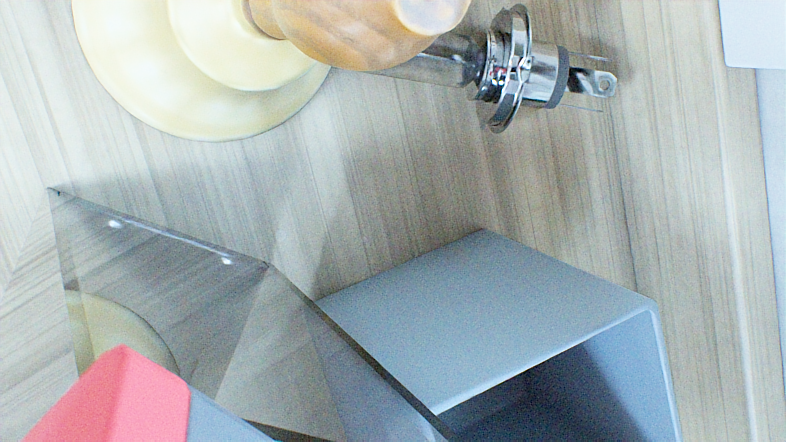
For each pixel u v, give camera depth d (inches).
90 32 9.60
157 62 9.27
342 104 11.25
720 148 10.99
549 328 9.13
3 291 10.07
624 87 12.36
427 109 11.75
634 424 10.49
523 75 10.36
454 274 11.15
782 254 11.68
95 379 2.11
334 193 11.47
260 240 11.19
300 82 10.39
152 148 10.41
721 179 11.14
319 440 4.94
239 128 10.46
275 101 10.28
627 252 13.65
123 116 10.20
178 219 10.71
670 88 11.46
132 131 10.28
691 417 13.54
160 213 10.61
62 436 2.02
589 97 12.76
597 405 11.21
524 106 11.21
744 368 11.98
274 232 11.25
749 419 12.25
